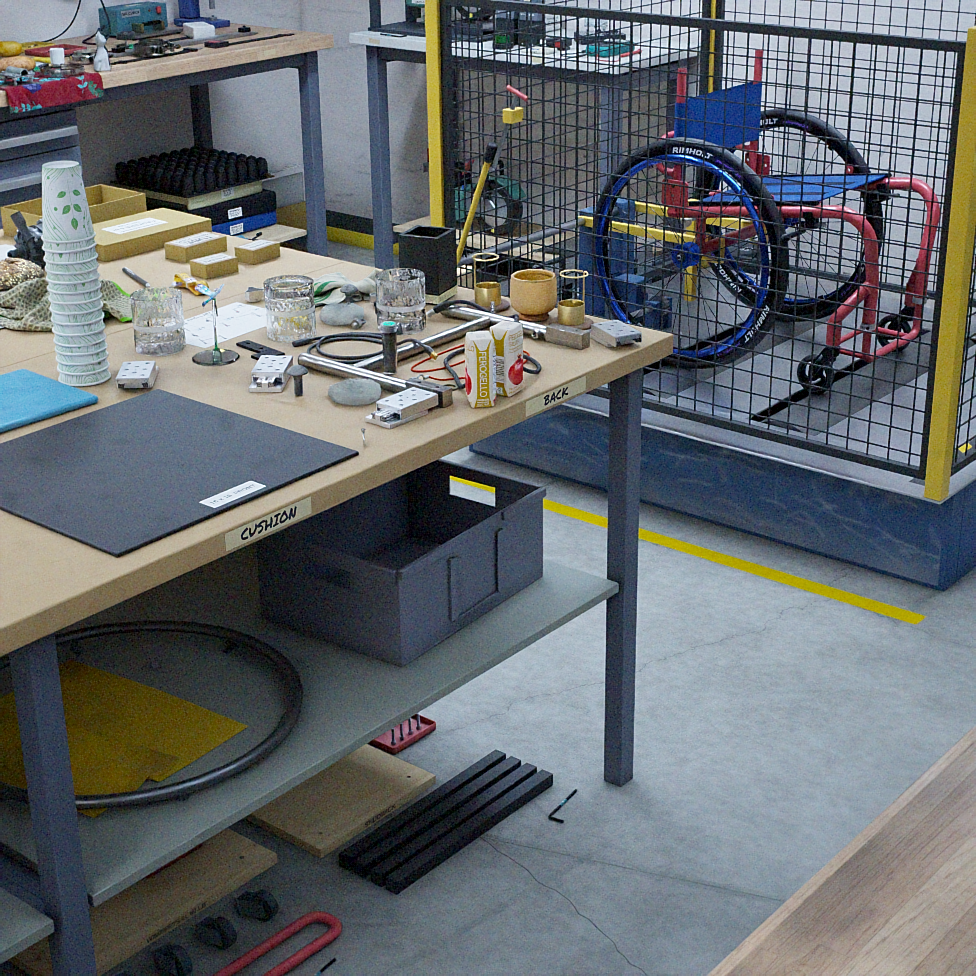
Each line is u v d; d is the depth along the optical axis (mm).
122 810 2328
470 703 3410
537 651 3606
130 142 6104
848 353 4284
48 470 2285
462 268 4344
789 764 3185
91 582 1981
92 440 2385
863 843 1412
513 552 2883
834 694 3421
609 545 2955
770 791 3102
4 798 2354
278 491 2222
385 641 2687
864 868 1380
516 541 2883
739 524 4144
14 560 2039
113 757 2446
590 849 2945
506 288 4796
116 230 3367
